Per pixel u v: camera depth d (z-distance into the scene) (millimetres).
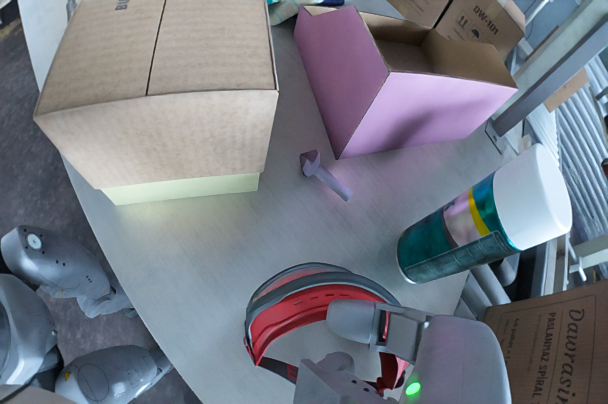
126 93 119
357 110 246
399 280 281
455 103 277
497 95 293
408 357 122
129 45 130
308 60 330
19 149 825
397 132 298
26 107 892
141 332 821
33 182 818
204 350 204
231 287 230
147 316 198
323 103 313
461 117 321
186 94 130
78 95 110
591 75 1397
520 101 385
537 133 1059
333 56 268
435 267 232
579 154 1802
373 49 203
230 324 219
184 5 152
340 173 305
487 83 255
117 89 118
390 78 200
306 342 232
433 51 435
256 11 168
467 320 98
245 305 228
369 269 275
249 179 242
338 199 292
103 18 131
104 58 122
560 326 320
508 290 818
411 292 281
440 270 229
